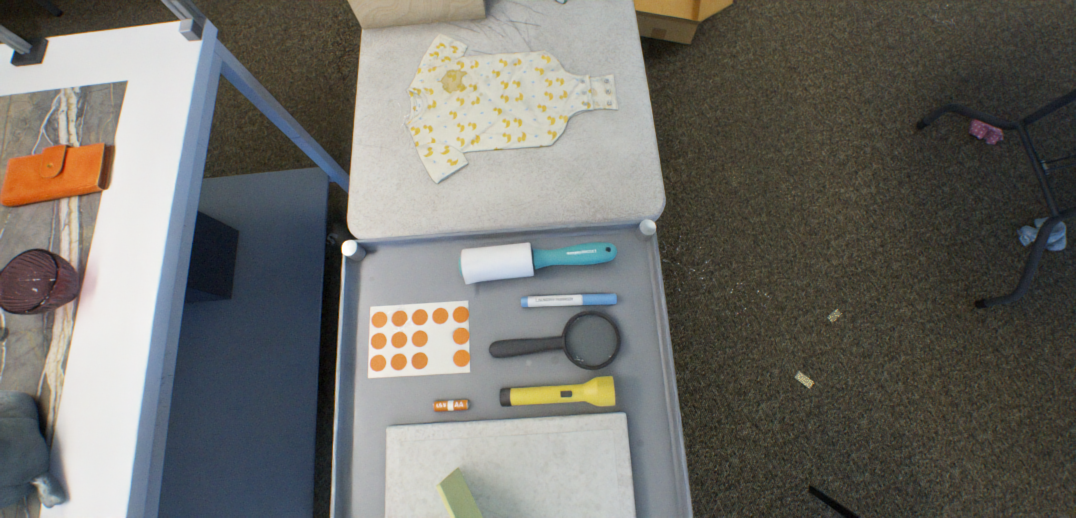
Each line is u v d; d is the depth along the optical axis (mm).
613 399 549
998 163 1580
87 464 608
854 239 1516
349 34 1815
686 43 1741
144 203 717
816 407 1373
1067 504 1271
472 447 556
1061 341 1401
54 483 586
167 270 698
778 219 1544
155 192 722
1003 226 1514
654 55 1742
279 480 1145
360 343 616
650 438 572
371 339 616
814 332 1435
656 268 616
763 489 1314
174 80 783
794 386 1392
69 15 1905
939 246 1501
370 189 800
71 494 597
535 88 843
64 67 801
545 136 814
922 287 1464
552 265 638
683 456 545
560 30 884
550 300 609
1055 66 1688
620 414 563
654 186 786
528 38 881
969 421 1345
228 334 1255
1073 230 1503
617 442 554
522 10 901
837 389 1385
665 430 574
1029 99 1650
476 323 619
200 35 804
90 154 721
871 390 1381
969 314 1435
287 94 1744
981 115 1373
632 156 803
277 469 1153
